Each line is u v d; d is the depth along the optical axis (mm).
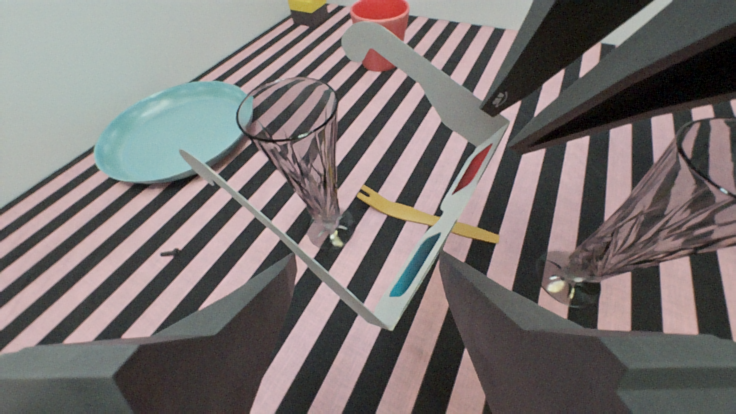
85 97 419
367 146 406
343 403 229
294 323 268
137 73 466
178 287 298
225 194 370
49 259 329
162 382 53
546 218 317
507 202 333
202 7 518
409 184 359
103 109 443
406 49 155
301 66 552
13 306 298
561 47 104
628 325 248
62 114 403
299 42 613
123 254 327
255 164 399
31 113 376
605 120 90
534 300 266
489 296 84
